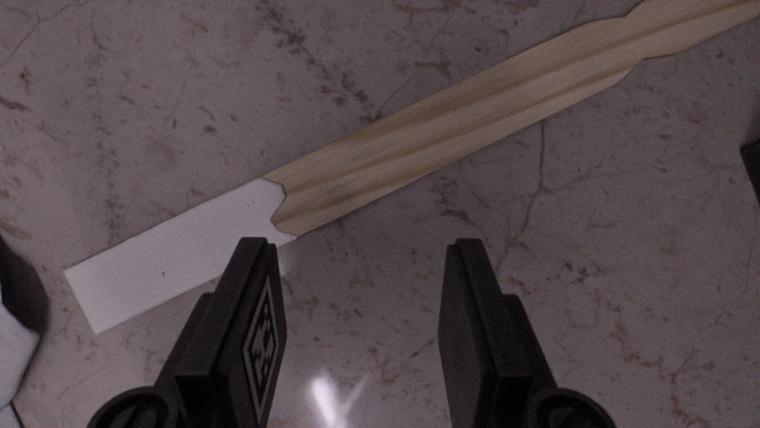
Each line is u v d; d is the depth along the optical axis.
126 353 0.168
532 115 0.171
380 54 0.171
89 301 0.163
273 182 0.166
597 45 0.172
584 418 0.062
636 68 0.176
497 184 0.174
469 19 0.173
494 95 0.170
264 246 0.094
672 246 0.179
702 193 0.179
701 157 0.179
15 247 0.165
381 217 0.172
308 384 0.172
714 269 0.180
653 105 0.177
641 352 0.179
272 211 0.166
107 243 0.167
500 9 0.173
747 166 0.177
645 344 0.179
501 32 0.173
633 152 0.177
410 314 0.174
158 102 0.167
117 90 0.166
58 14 0.164
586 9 0.175
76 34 0.165
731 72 0.179
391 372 0.174
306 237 0.171
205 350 0.067
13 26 0.164
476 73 0.173
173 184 0.168
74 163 0.166
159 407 0.063
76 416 0.168
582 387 0.178
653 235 0.178
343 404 0.173
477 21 0.173
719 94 0.178
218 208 0.165
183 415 0.066
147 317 0.168
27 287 0.166
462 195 0.174
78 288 0.163
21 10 0.164
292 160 0.170
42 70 0.165
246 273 0.084
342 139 0.167
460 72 0.173
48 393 0.167
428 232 0.173
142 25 0.166
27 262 0.166
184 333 0.081
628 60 0.172
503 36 0.173
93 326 0.164
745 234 0.180
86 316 0.163
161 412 0.062
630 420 0.179
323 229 0.171
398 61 0.171
